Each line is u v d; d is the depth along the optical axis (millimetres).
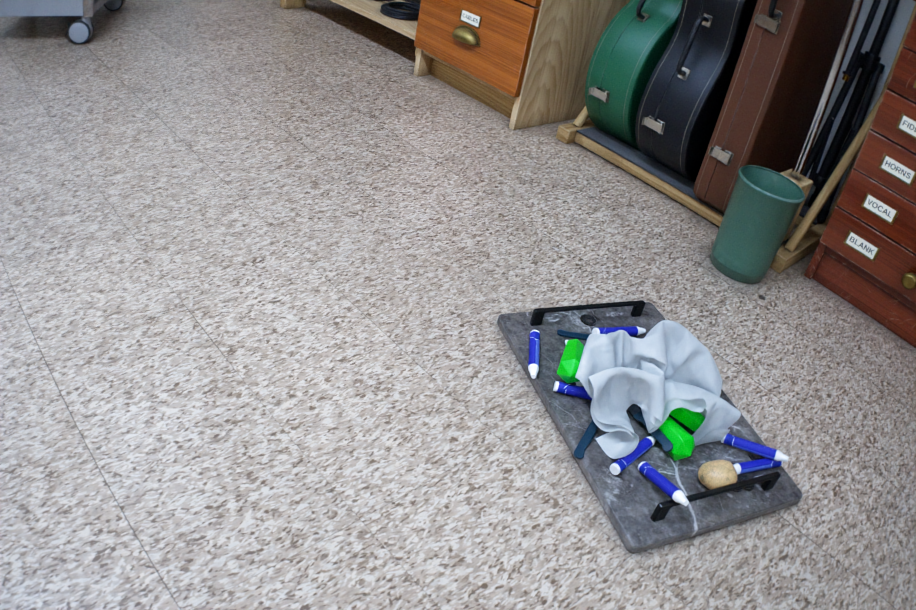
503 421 975
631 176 1713
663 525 851
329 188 1402
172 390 906
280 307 1084
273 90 1766
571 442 945
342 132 1623
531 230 1407
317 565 746
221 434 865
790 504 923
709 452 969
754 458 970
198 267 1126
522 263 1304
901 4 1428
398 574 756
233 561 727
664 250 1444
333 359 1013
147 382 908
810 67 1421
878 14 1480
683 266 1406
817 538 886
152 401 884
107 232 1158
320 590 721
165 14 2195
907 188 1230
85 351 928
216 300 1069
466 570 775
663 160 1624
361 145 1583
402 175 1498
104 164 1339
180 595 680
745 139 1426
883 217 1285
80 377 888
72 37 1861
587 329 1150
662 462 939
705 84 1458
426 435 930
